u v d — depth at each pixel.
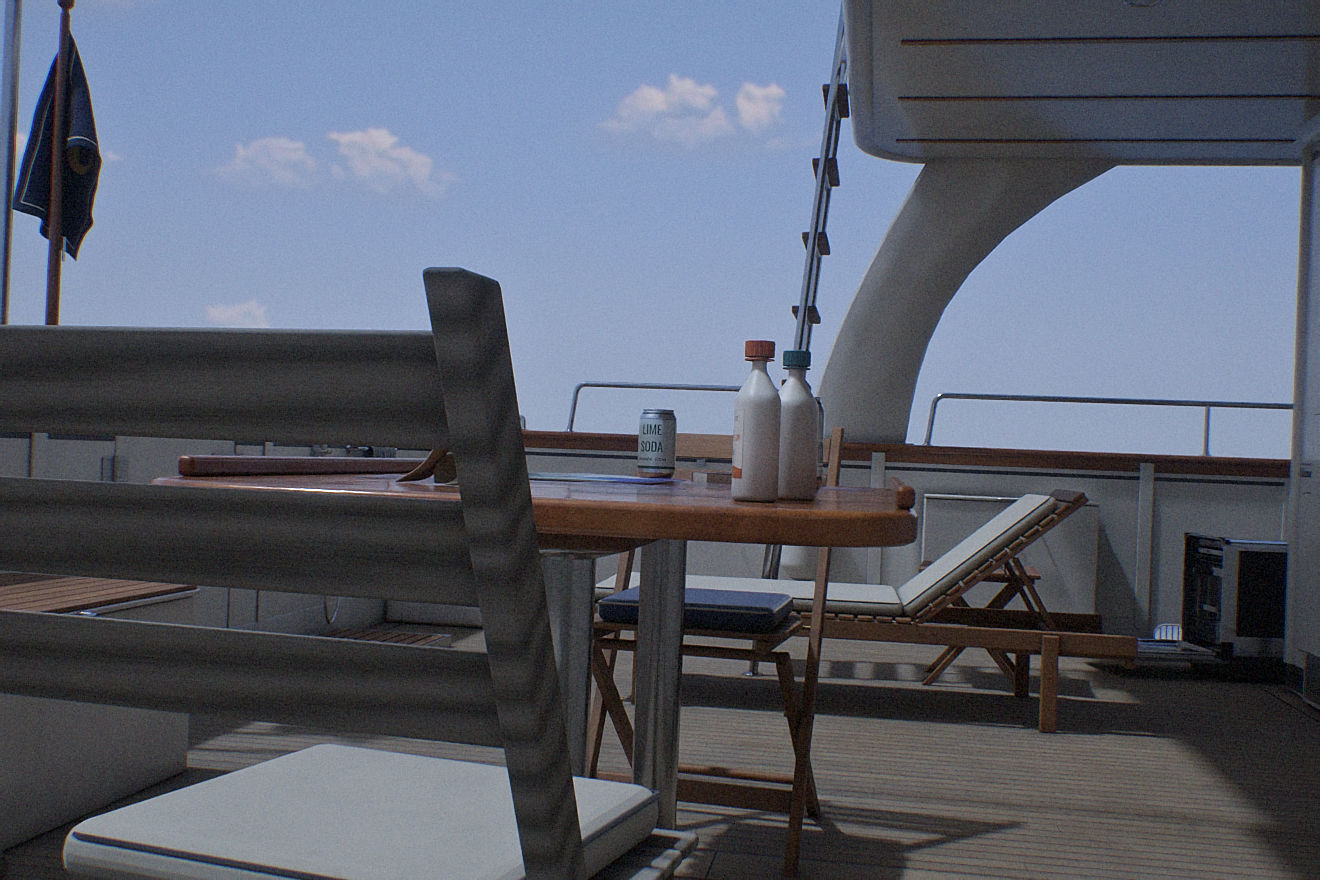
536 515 1.184
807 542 1.150
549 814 0.706
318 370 0.641
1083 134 5.193
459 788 1.065
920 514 6.092
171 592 2.989
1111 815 3.055
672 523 1.164
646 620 2.157
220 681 0.751
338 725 0.741
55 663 0.783
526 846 0.719
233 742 3.429
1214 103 4.689
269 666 0.736
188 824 0.936
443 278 0.582
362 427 0.648
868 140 5.381
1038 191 5.673
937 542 5.872
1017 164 5.643
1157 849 2.792
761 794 2.599
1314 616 4.597
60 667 0.783
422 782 1.079
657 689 2.148
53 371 0.686
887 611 4.115
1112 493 5.955
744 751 3.568
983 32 4.028
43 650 0.781
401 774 1.103
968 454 6.047
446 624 5.816
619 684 4.528
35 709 2.534
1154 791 3.305
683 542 2.165
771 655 2.499
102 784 2.766
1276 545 5.159
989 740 3.844
